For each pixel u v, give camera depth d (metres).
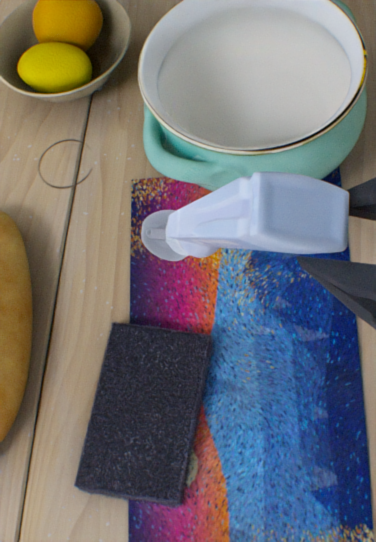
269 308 0.803
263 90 0.896
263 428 0.755
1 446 0.779
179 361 0.773
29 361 0.792
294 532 0.711
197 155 0.788
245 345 0.790
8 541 0.740
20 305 0.795
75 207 0.880
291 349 0.783
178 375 0.768
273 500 0.726
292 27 0.886
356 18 0.943
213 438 0.757
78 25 0.883
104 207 0.875
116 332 0.793
